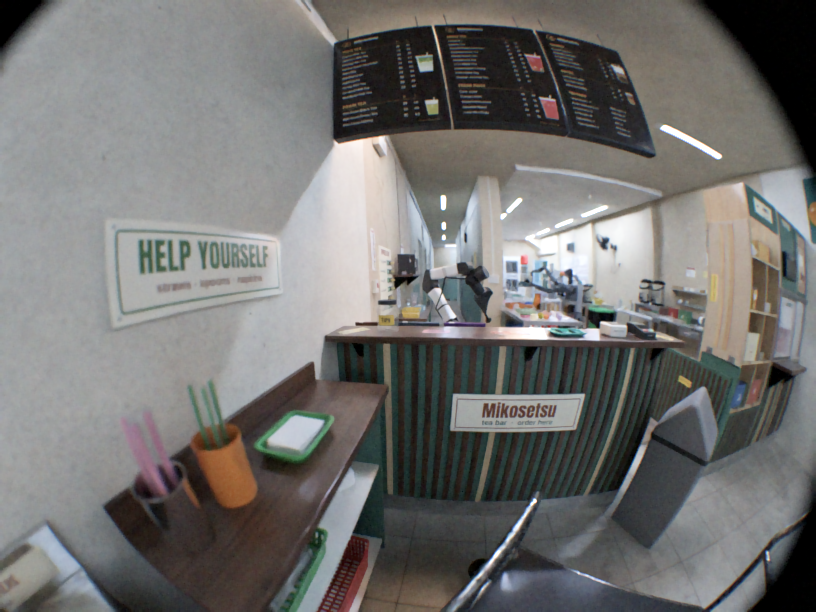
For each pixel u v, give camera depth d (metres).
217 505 0.362
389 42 0.795
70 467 0.183
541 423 1.015
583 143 1.768
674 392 1.221
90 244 0.231
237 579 0.229
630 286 3.627
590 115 0.655
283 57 0.565
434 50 0.763
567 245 6.351
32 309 0.147
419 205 5.319
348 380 1.225
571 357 0.932
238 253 0.569
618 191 2.510
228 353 0.569
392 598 0.799
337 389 0.876
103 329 0.272
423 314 2.739
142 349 0.348
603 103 0.602
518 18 0.570
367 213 1.638
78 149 0.156
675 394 1.204
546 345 0.853
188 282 0.434
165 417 0.388
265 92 0.547
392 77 0.862
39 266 0.151
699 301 1.782
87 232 0.221
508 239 9.246
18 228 0.102
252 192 0.602
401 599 0.791
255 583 0.229
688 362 1.078
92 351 0.252
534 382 1.003
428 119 0.891
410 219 3.842
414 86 0.855
